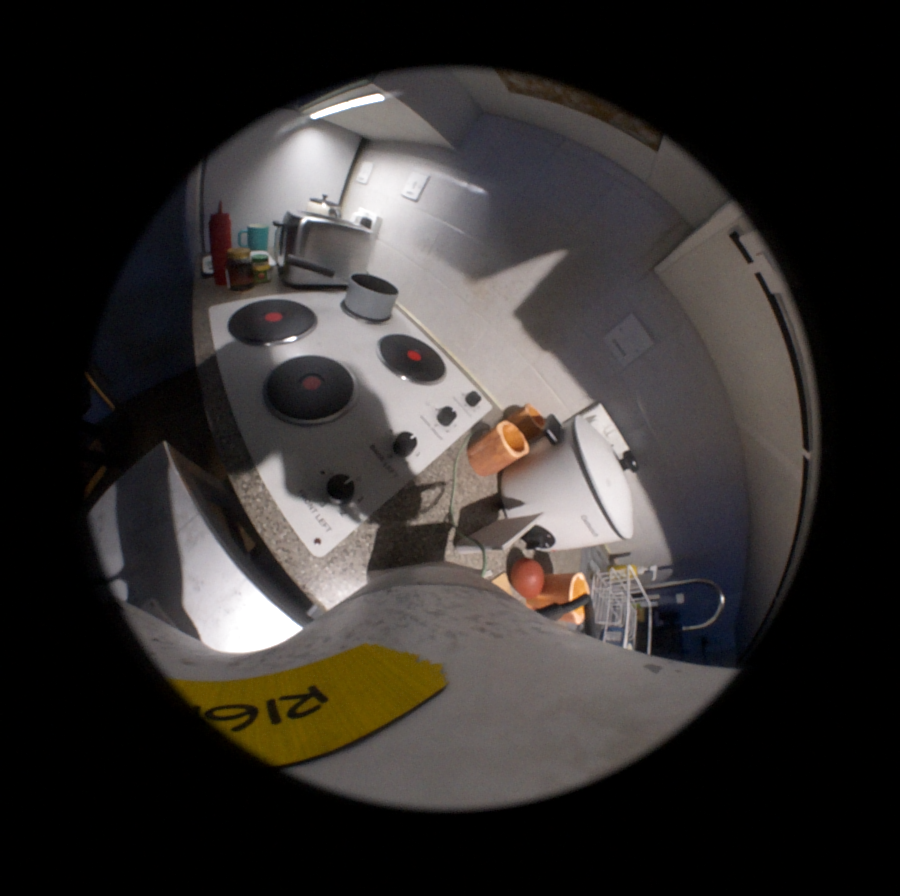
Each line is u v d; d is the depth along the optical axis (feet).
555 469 0.853
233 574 0.352
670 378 0.827
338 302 1.294
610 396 1.165
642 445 1.138
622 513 0.669
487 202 0.879
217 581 0.303
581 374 1.232
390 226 1.353
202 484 0.544
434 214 1.110
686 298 0.499
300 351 0.892
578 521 0.750
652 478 1.164
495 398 1.787
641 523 1.359
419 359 1.420
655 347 0.817
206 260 0.596
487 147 0.560
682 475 0.971
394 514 0.803
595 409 1.209
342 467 0.759
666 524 1.177
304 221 0.713
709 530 0.859
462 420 1.351
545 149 0.429
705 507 0.866
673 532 1.141
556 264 0.937
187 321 1.494
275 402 0.676
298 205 1.043
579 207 0.621
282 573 1.561
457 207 0.996
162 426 1.434
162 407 1.487
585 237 0.729
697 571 0.994
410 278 1.603
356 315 1.288
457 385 1.547
